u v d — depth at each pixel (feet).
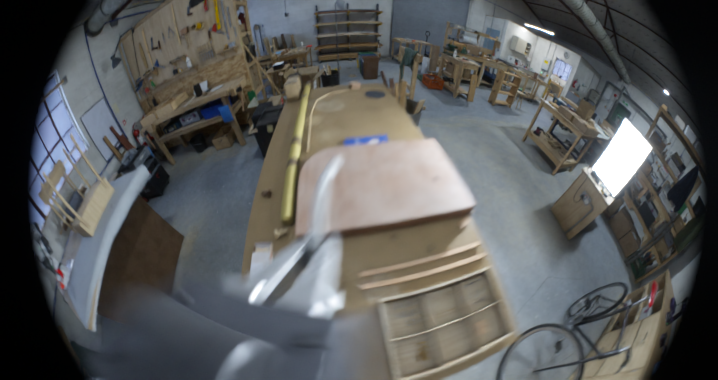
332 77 10.584
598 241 4.324
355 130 3.125
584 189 3.903
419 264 1.695
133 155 4.081
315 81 9.254
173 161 7.134
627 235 3.417
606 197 3.036
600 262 3.696
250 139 8.180
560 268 4.008
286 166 2.547
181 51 4.606
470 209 1.977
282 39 15.166
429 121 9.193
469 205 1.949
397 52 19.779
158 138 5.814
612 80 8.256
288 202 1.943
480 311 1.341
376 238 1.880
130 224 2.379
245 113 8.170
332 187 2.092
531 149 8.311
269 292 0.275
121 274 1.693
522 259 4.432
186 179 6.454
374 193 2.045
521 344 2.853
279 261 0.359
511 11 14.264
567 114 5.412
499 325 1.223
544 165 7.456
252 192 6.017
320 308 0.220
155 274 2.929
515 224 5.250
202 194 5.904
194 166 7.027
